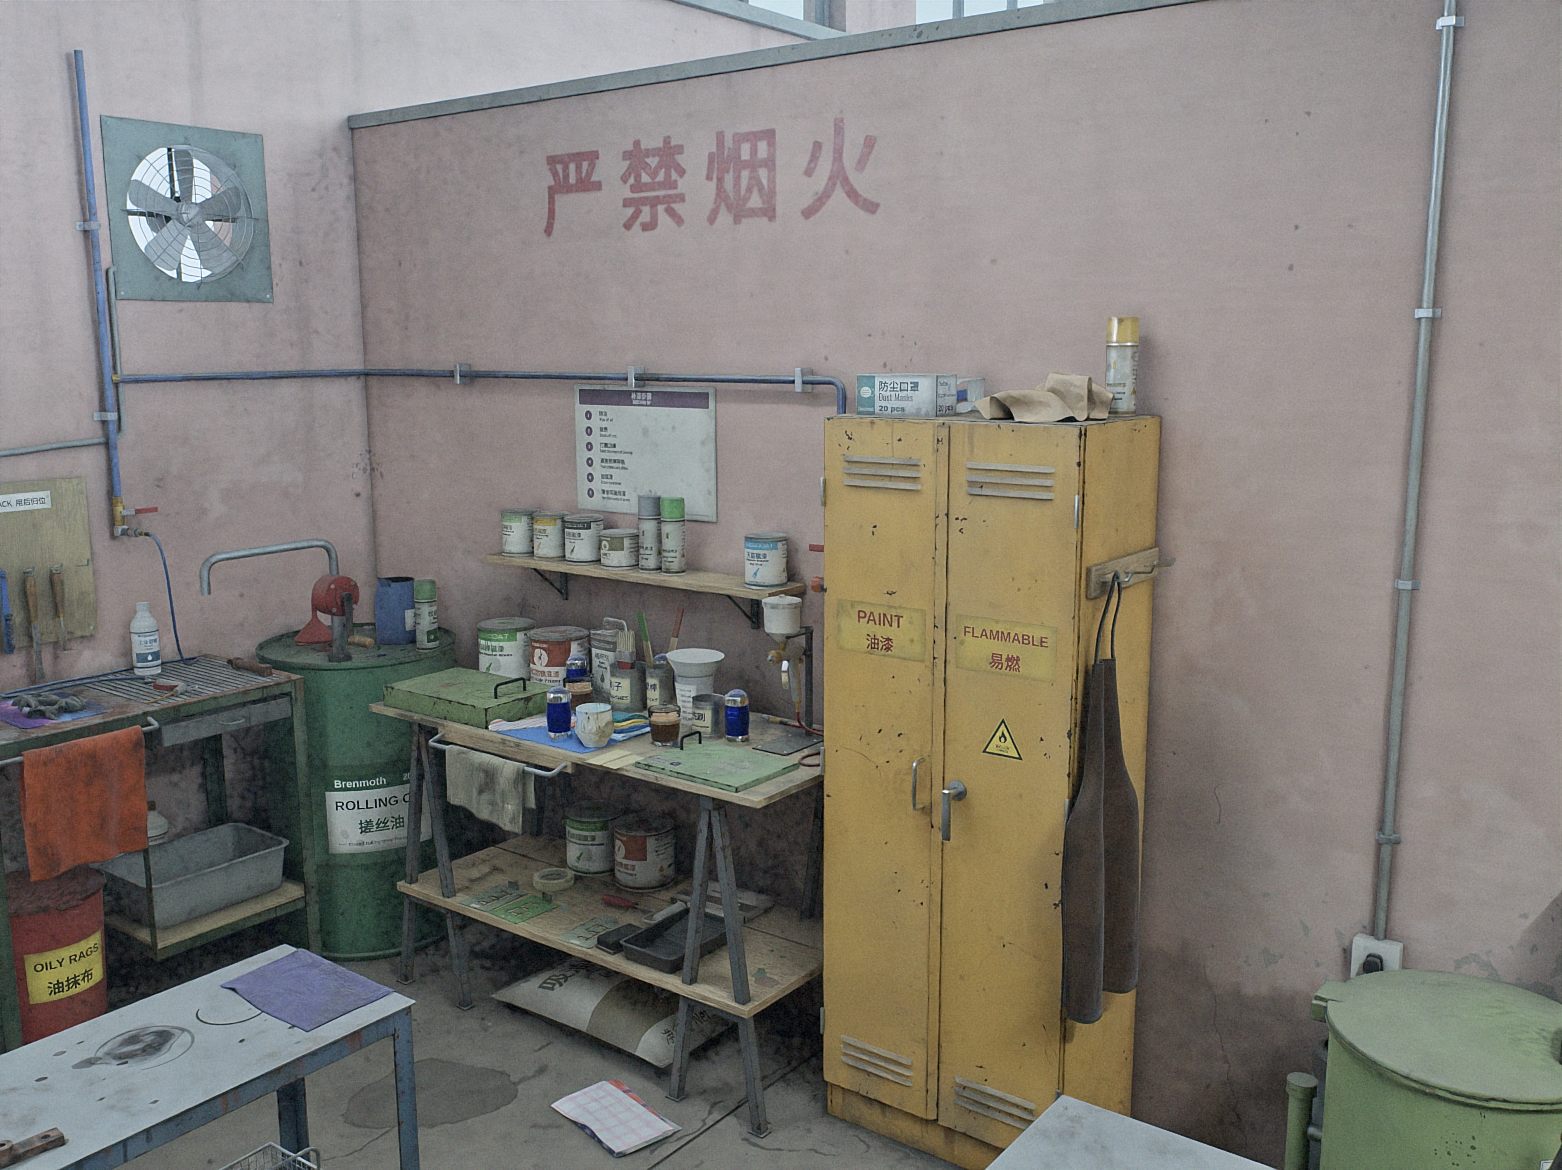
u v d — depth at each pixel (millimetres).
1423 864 2669
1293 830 2814
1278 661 2783
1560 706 2487
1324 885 2791
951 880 2878
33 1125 1840
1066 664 2647
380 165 4232
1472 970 2643
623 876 3728
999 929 2824
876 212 3197
